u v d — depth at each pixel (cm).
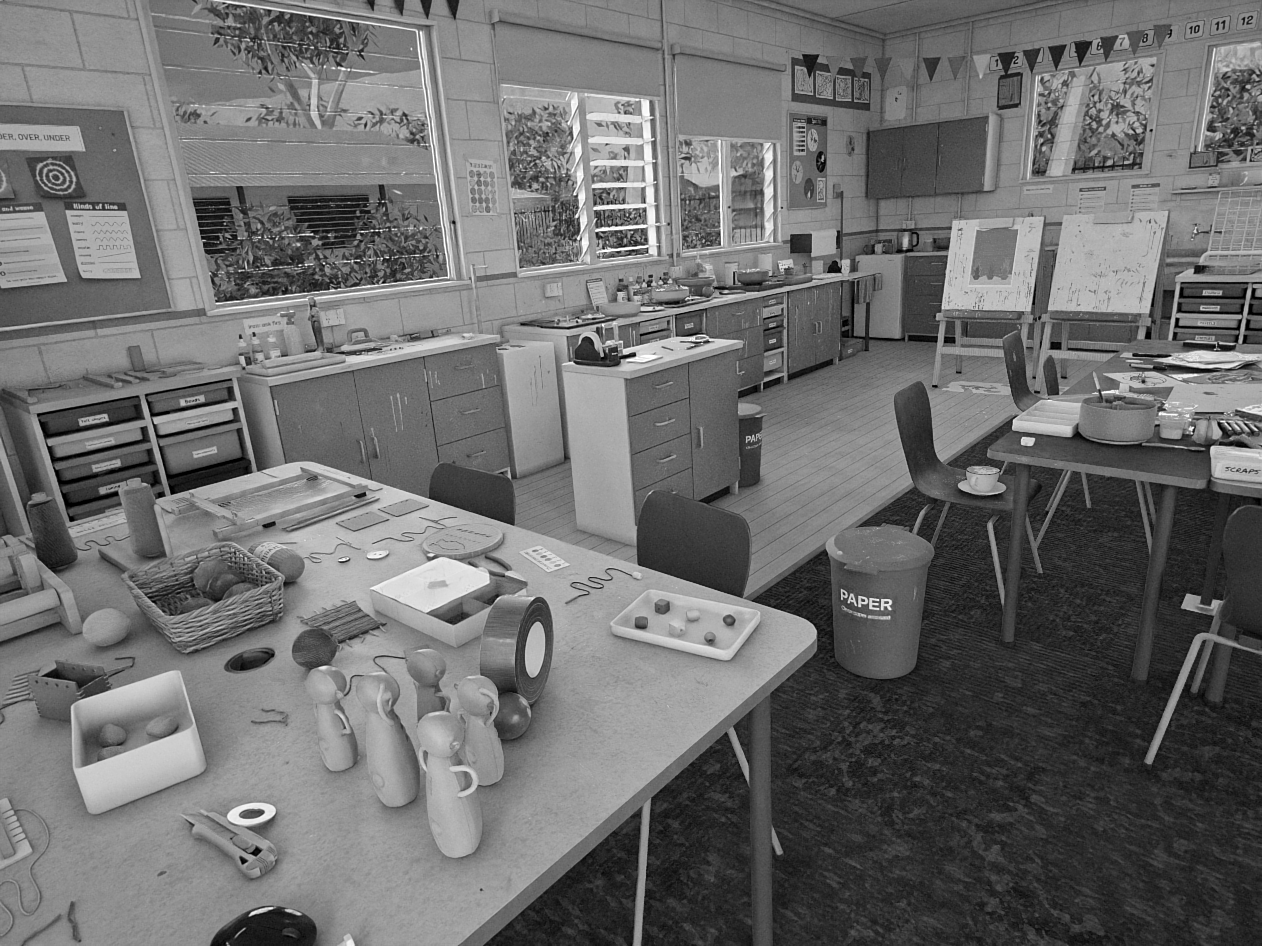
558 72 468.6
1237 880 155.1
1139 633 215.0
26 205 291.6
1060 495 292.1
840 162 741.9
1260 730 196.8
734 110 603.1
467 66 423.9
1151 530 315.1
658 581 145.4
